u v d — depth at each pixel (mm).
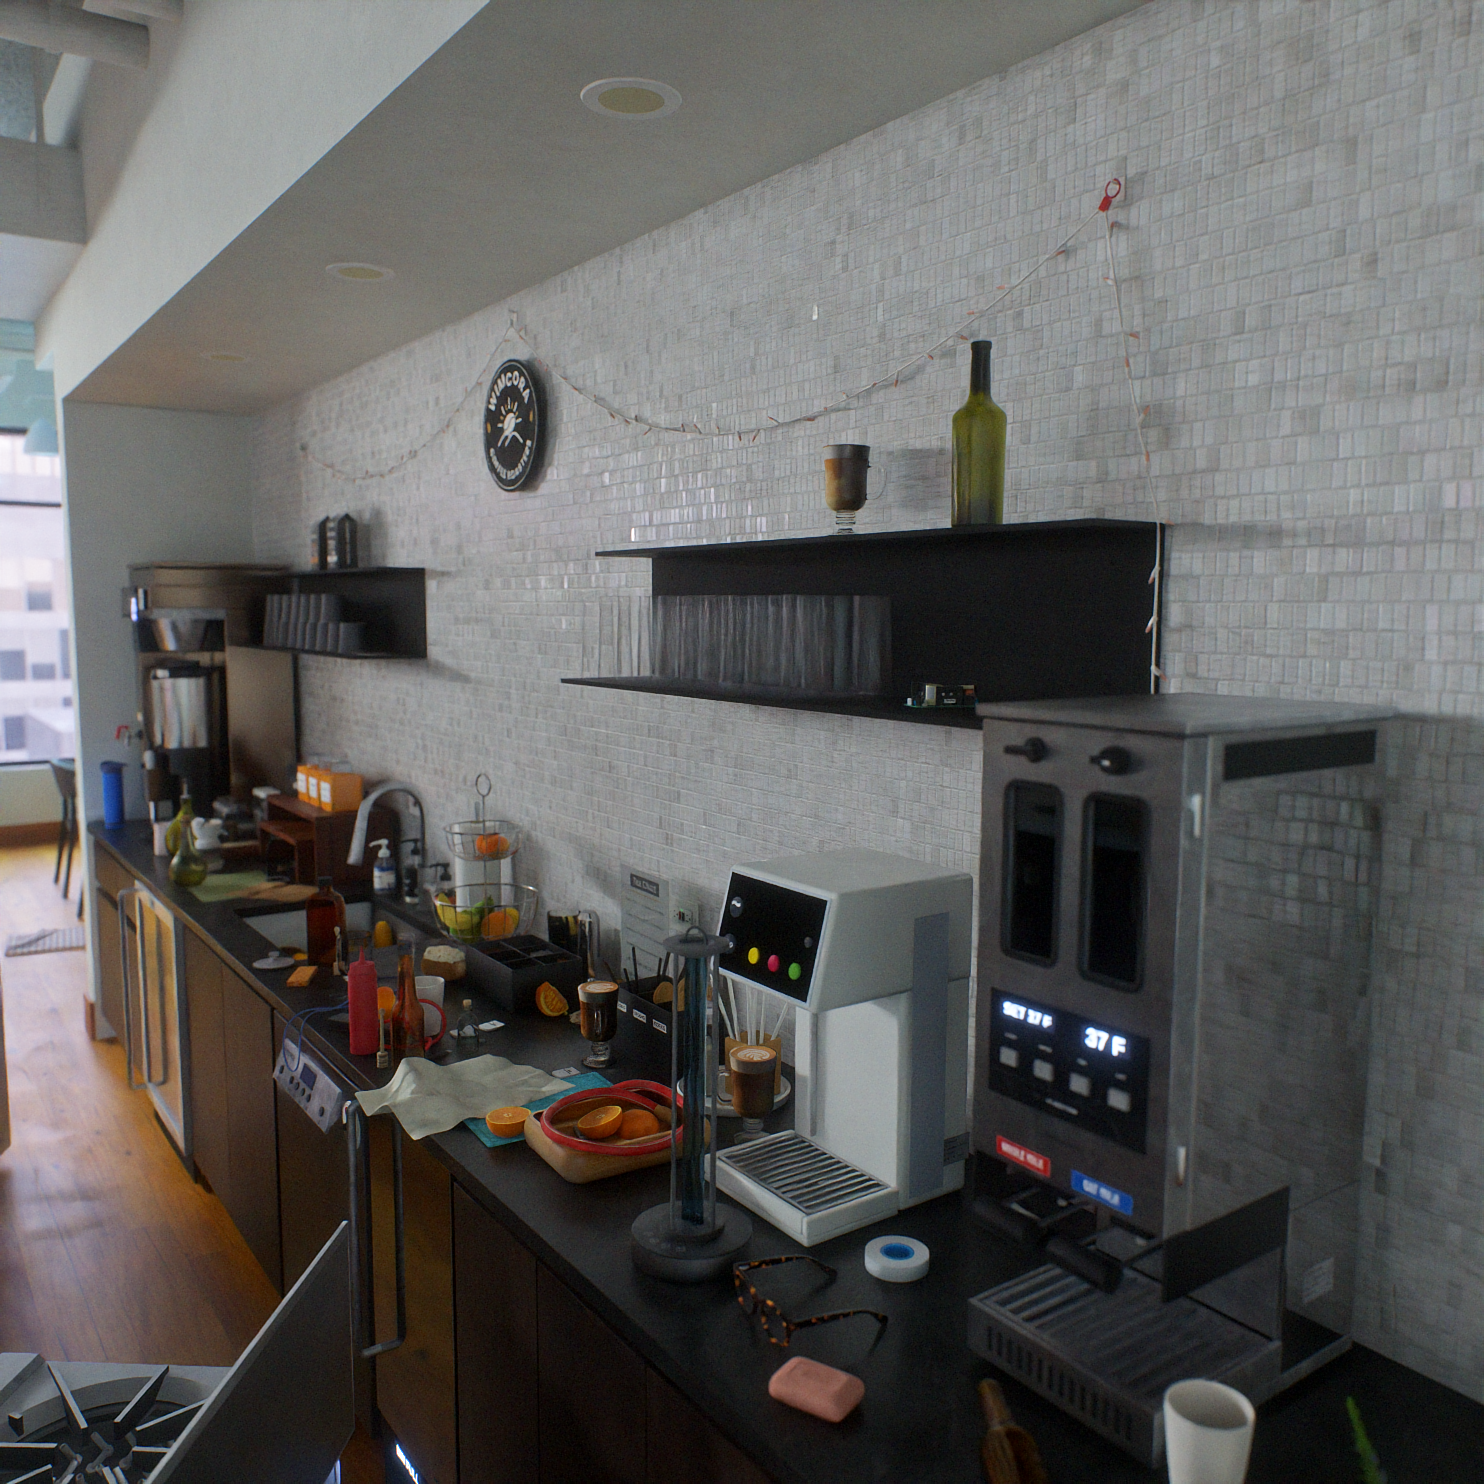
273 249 2718
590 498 2850
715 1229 1639
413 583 3747
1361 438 1406
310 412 4470
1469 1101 1354
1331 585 1445
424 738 3769
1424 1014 1388
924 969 1757
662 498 2602
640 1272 1620
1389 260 1369
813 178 2148
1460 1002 1356
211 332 3550
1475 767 1328
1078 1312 1474
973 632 1900
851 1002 1686
